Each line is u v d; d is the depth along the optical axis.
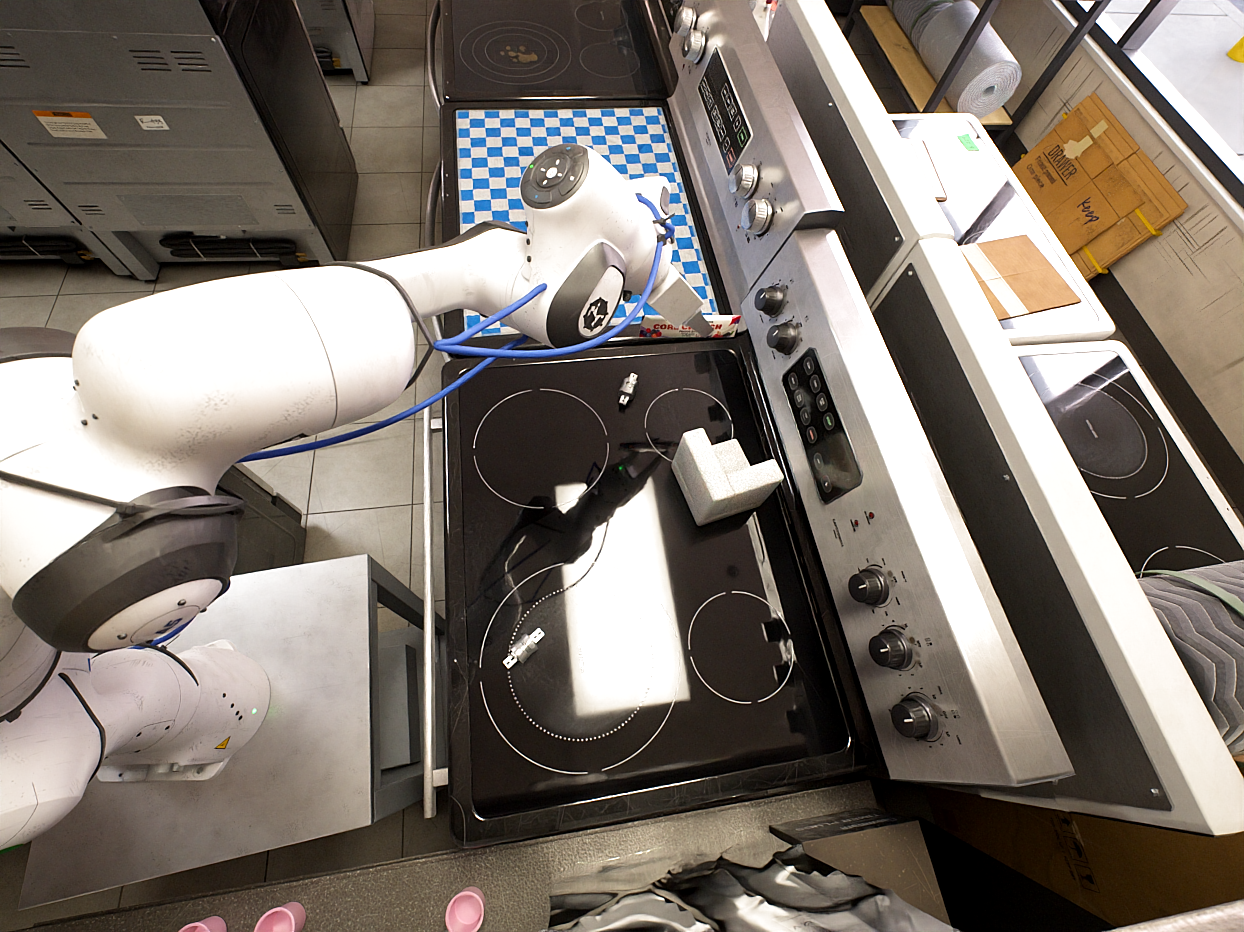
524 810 0.710
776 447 0.974
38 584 0.289
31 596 0.290
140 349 0.287
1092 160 2.431
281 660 0.828
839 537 0.759
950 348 0.771
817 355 0.802
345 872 0.775
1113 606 0.588
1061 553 0.630
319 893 0.762
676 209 1.229
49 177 1.698
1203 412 2.170
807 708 0.793
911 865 0.718
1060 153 2.550
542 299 0.509
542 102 1.358
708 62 1.115
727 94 1.046
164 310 0.301
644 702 0.778
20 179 1.720
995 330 0.750
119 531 0.298
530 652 0.776
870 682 0.707
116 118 1.566
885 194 0.894
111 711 0.536
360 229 2.344
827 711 0.793
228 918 0.742
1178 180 2.189
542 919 0.769
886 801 1.558
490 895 0.776
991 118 2.751
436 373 2.059
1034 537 0.660
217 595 0.367
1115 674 0.579
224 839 0.729
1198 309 2.161
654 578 0.858
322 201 2.011
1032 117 2.786
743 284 1.092
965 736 0.585
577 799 0.720
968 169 1.384
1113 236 2.364
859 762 0.766
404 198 2.446
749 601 0.854
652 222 0.569
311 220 1.937
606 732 0.758
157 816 0.733
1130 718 0.565
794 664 0.818
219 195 1.809
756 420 1.000
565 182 0.469
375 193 2.445
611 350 1.042
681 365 1.043
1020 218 1.316
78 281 2.107
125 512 0.295
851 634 0.738
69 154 1.642
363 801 0.759
